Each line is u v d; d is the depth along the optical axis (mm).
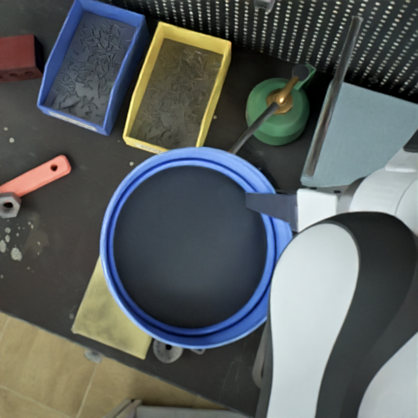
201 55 1018
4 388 1726
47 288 962
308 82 995
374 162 898
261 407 391
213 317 685
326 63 980
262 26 942
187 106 995
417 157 538
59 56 1018
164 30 1005
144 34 1029
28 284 966
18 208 981
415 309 370
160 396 1685
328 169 901
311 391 367
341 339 368
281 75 1024
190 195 707
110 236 674
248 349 913
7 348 1753
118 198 686
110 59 1028
